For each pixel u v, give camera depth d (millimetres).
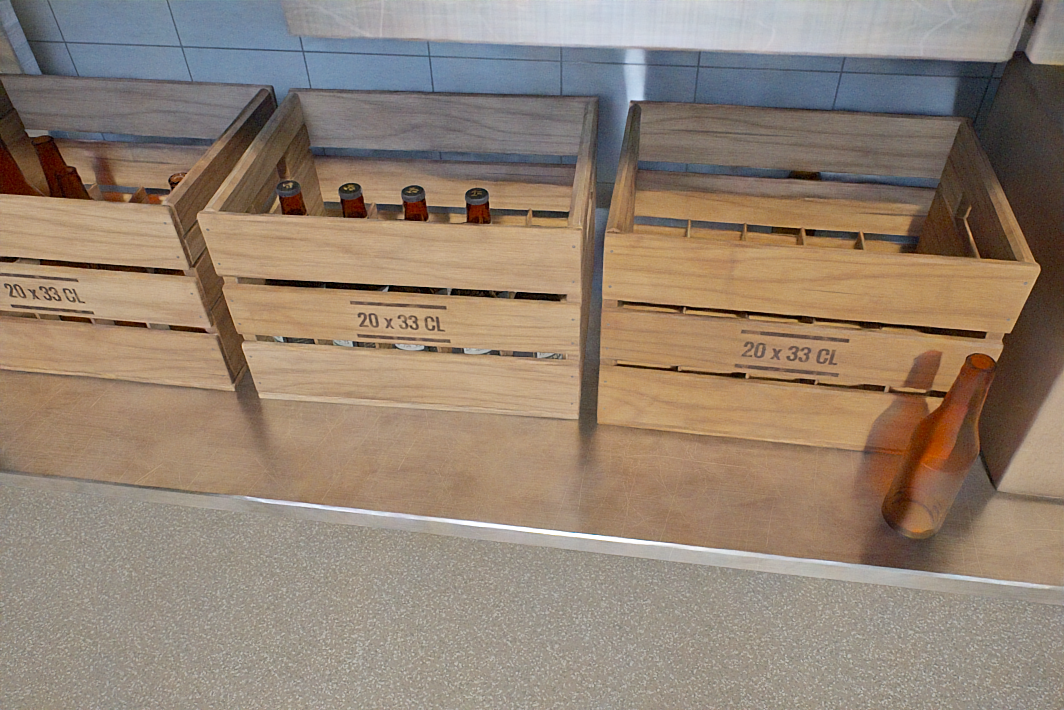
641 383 949
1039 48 490
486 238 847
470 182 1141
